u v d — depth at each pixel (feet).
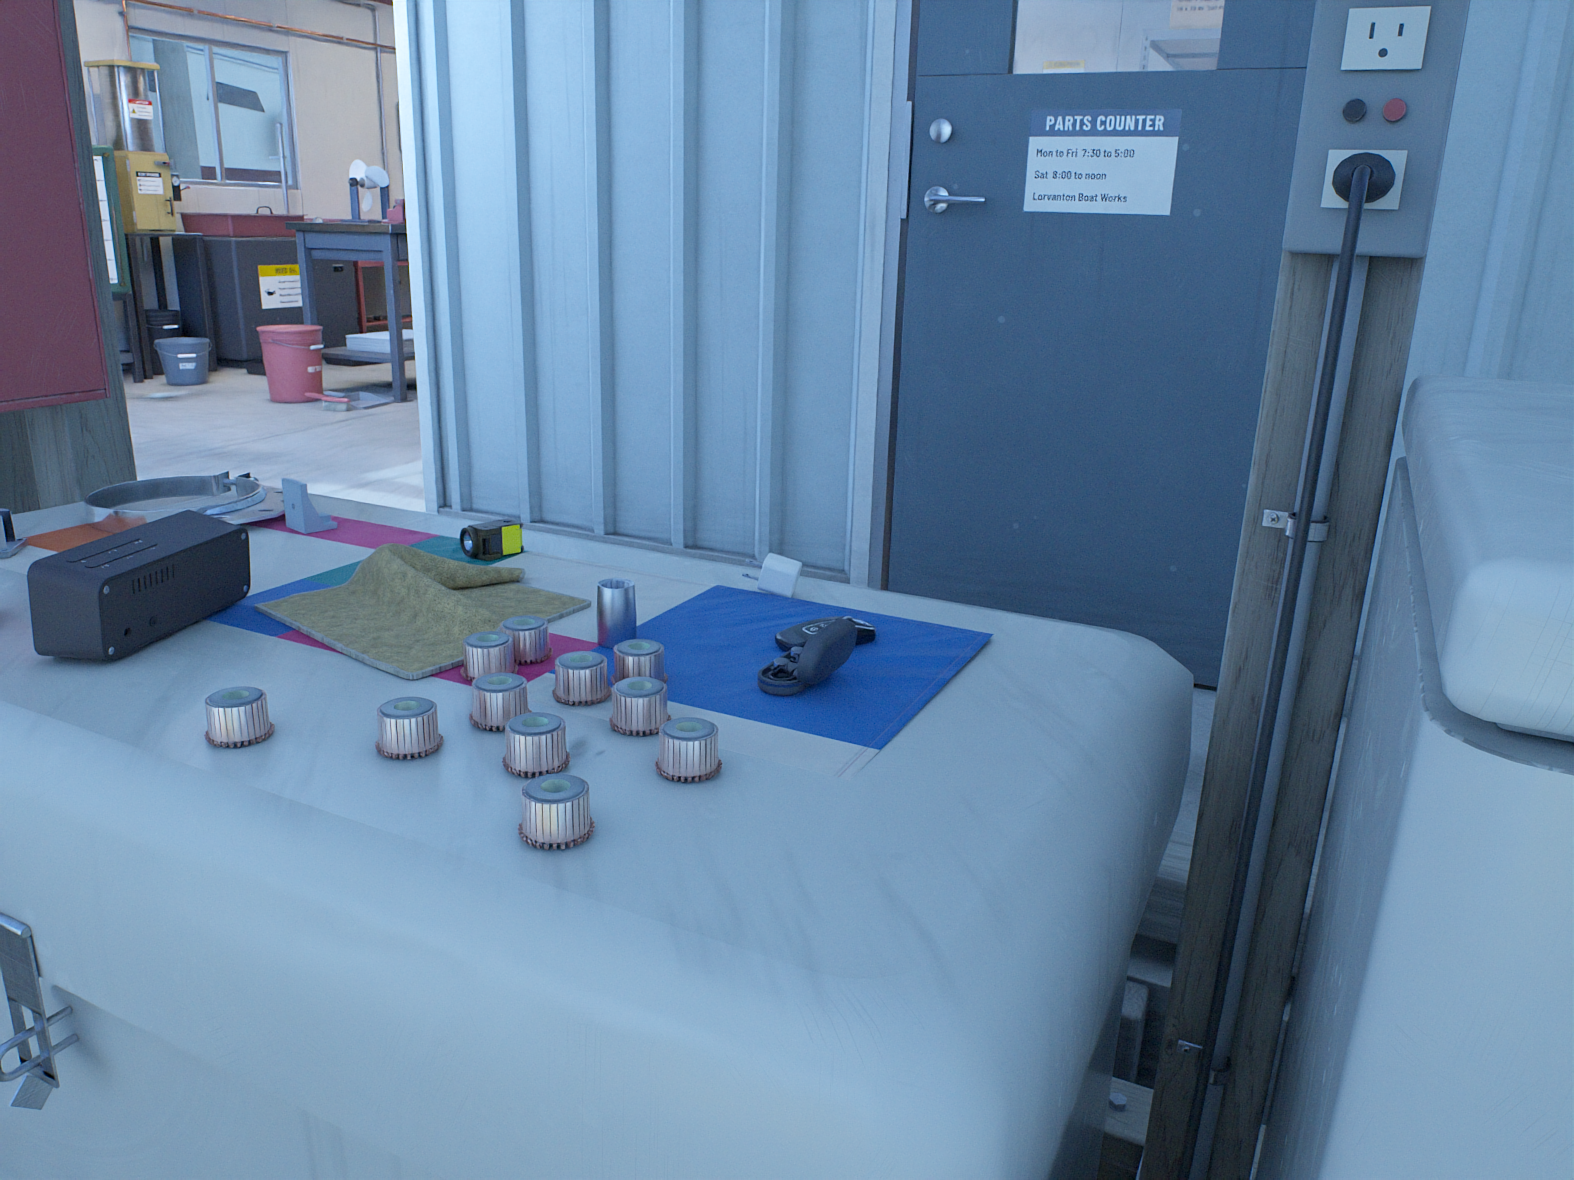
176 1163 2.394
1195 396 7.648
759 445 9.223
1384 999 1.278
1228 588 7.879
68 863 2.140
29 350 4.145
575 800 1.895
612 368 9.741
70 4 4.390
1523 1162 1.204
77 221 4.226
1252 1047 3.050
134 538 2.793
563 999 1.657
